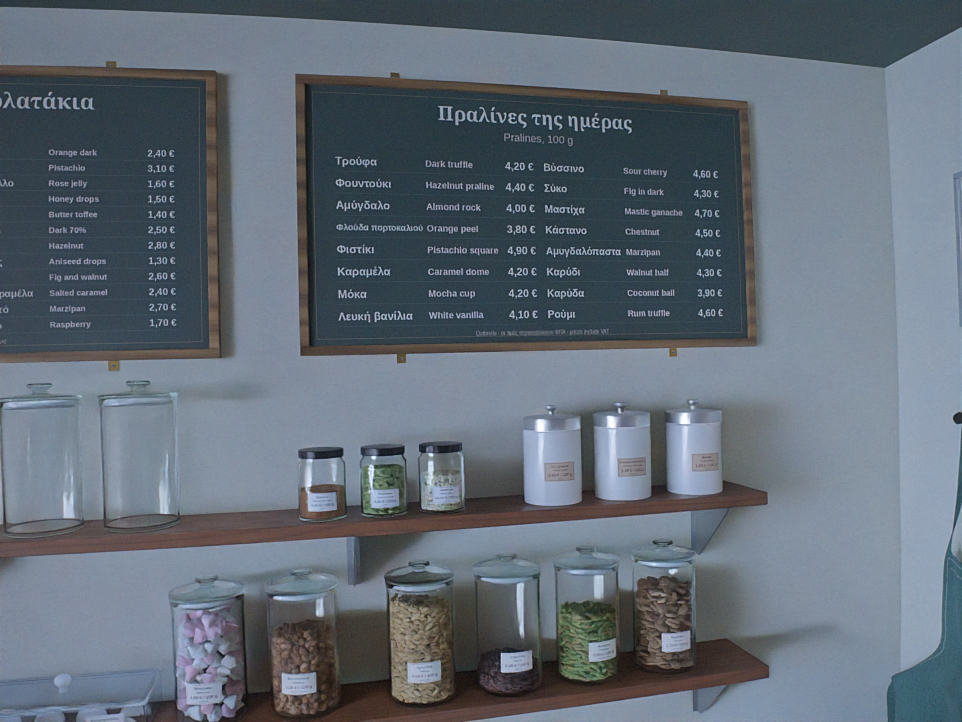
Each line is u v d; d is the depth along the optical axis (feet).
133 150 4.212
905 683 5.055
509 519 4.168
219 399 4.343
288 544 4.421
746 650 5.081
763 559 5.114
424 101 4.586
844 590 5.259
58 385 4.148
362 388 4.525
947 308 4.908
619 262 4.857
